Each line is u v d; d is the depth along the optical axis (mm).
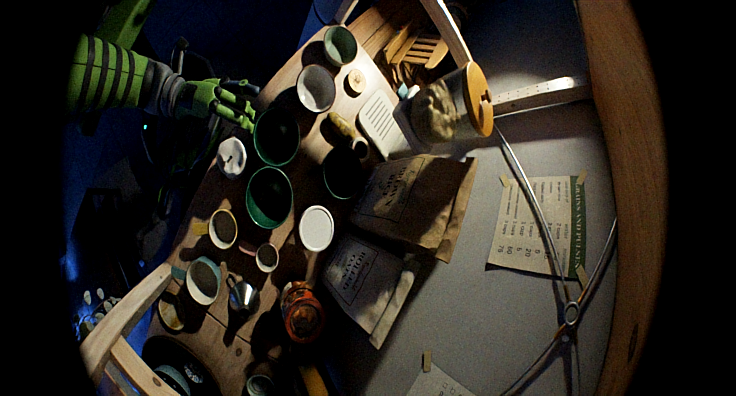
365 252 425
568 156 229
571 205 195
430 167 397
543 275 202
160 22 630
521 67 454
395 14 767
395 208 394
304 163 510
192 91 205
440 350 283
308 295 403
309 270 517
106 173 446
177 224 892
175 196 885
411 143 522
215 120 876
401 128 509
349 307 365
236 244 413
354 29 652
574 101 238
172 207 871
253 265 435
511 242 281
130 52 83
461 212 314
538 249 227
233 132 407
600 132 157
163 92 171
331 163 536
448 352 270
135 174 665
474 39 865
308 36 1025
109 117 421
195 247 351
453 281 345
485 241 331
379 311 336
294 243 496
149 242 740
